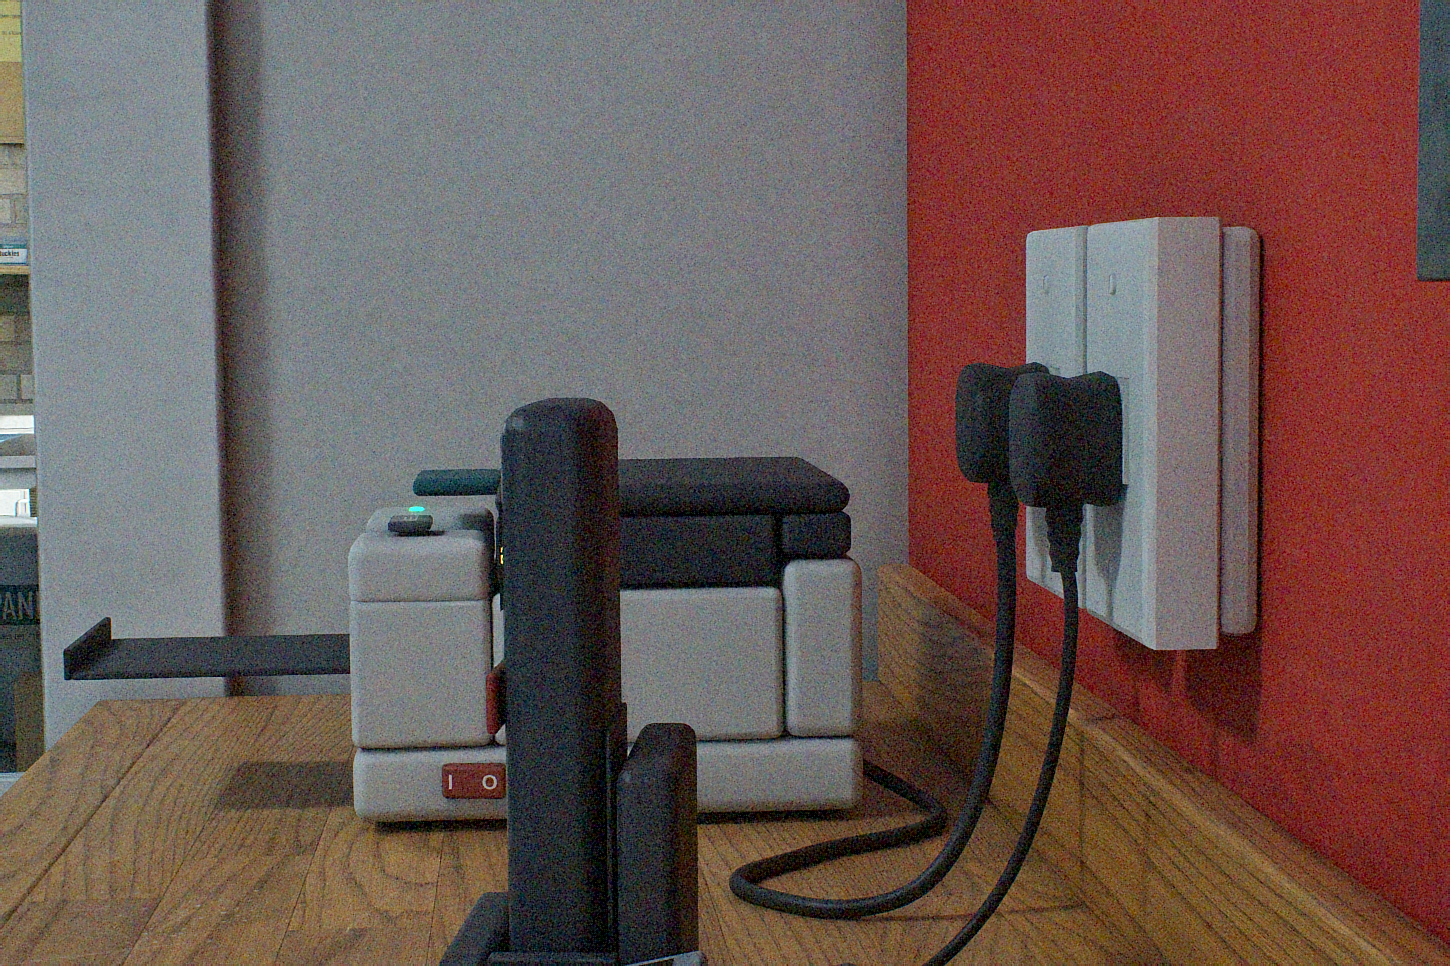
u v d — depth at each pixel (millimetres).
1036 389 659
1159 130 746
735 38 1219
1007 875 690
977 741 958
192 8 1178
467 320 1219
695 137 1221
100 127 1178
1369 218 564
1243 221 662
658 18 1215
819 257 1231
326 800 954
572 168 1217
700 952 561
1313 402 606
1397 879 553
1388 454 554
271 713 1152
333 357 1215
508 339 1221
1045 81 906
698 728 898
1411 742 542
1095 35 827
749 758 900
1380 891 564
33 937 755
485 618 888
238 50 1199
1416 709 539
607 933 583
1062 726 681
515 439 570
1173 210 732
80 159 1179
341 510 1221
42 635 1214
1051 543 676
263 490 1217
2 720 5899
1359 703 576
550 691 574
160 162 1182
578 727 574
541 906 578
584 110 1215
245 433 1214
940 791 960
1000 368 750
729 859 849
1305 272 610
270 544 1219
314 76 1203
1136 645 785
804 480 904
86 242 1182
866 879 819
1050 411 657
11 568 5848
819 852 843
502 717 585
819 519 897
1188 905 655
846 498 899
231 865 848
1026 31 938
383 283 1214
